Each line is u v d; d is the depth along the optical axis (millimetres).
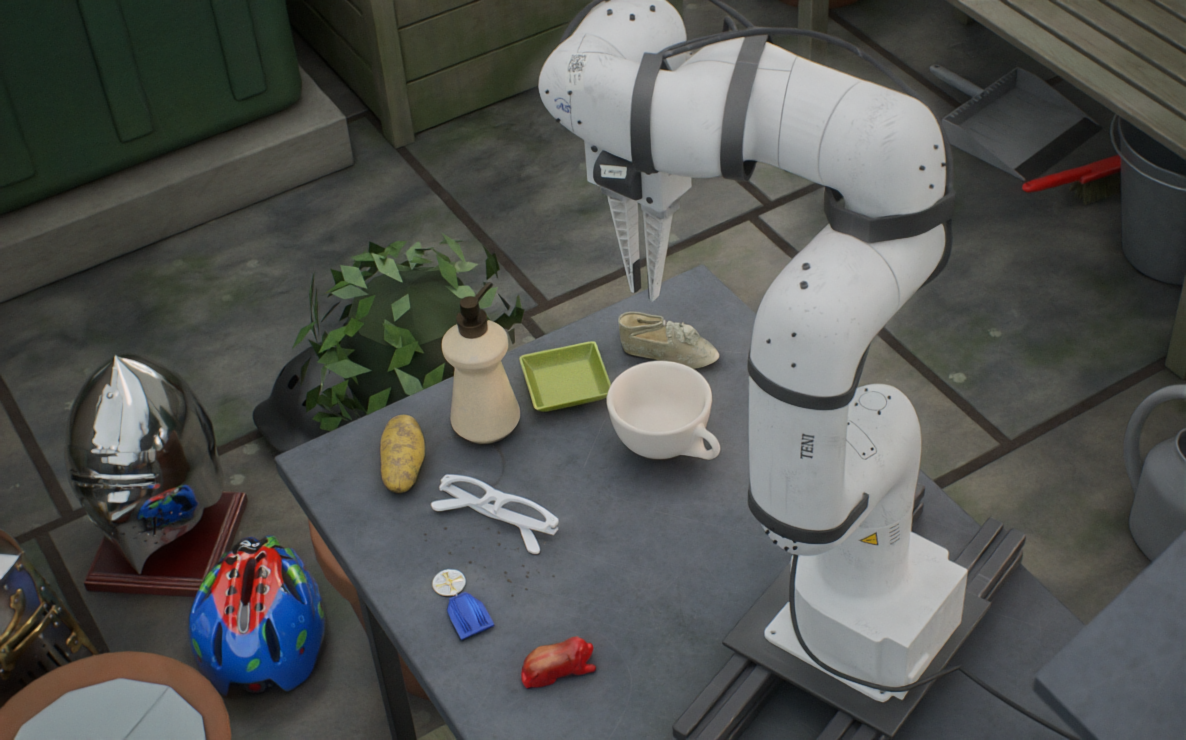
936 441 2862
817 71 1236
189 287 3239
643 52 1288
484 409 1807
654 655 1632
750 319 1968
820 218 3299
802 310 1198
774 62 1245
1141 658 748
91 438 2523
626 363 1925
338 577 2327
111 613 2680
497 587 1701
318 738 2494
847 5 3836
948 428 2883
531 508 1775
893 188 1206
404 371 2137
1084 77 2859
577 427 1856
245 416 2982
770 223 3295
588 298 3163
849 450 1362
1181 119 2763
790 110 1224
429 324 2138
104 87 3149
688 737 1524
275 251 3304
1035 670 1600
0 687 2472
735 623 1655
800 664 1559
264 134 3377
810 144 1219
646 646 1640
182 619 2665
